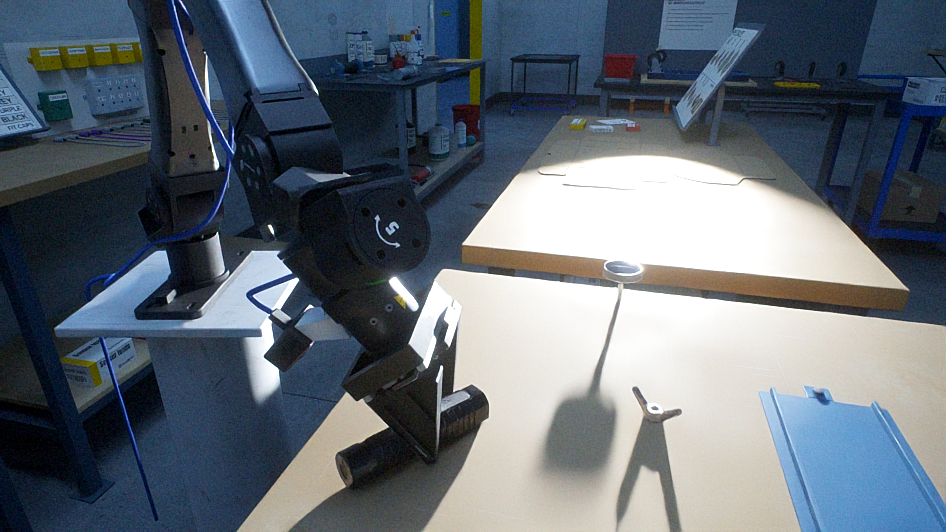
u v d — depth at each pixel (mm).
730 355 641
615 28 3659
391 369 424
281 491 457
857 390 582
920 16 7084
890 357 638
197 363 691
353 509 440
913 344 664
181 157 608
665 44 3619
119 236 2348
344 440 512
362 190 362
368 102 4430
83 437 1544
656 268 876
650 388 584
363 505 444
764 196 1204
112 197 2295
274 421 793
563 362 627
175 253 680
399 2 4785
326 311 440
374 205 365
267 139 402
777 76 3408
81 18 2084
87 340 1859
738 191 1238
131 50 1994
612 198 1188
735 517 434
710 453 498
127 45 1975
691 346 658
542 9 8172
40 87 1738
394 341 439
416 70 3513
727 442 511
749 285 849
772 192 1232
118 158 1508
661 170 1392
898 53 7290
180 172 612
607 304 753
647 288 2223
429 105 5774
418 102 5467
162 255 814
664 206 1140
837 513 435
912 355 642
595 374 607
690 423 534
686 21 3538
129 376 1697
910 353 646
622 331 689
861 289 810
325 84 3272
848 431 521
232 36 419
